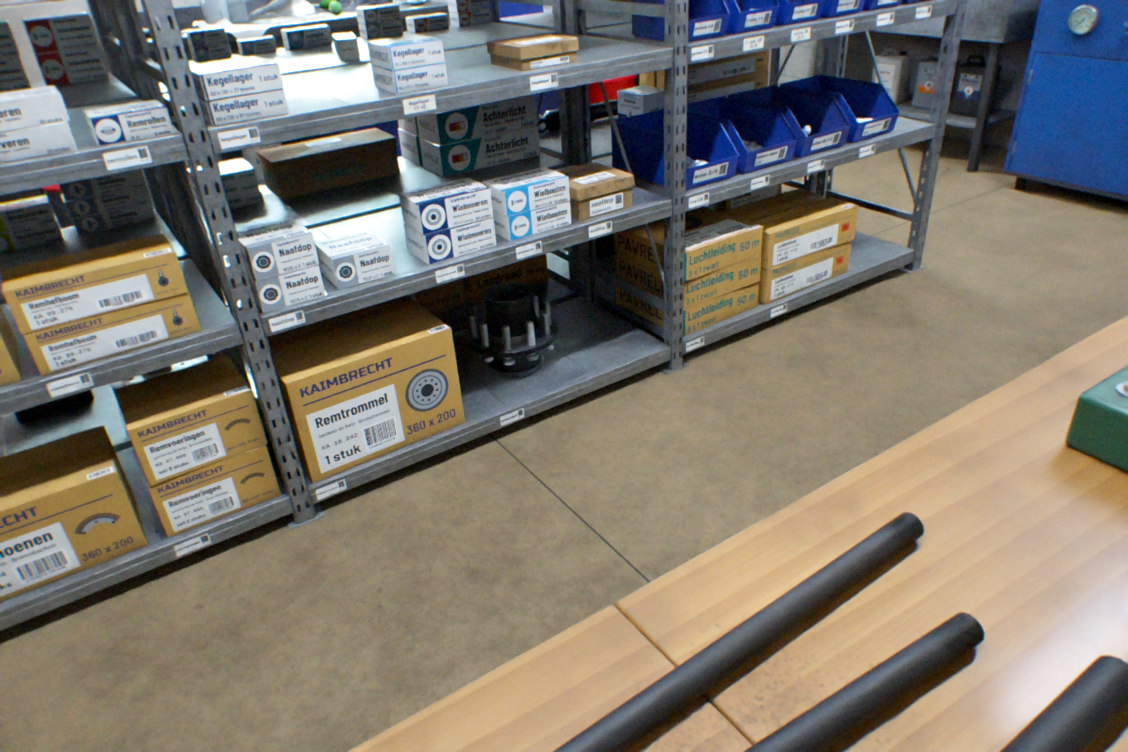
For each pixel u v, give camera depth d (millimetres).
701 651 459
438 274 1936
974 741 421
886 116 2665
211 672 1617
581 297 2847
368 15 2513
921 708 439
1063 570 520
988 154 4347
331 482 2002
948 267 3106
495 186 2025
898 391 2367
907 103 4528
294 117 1612
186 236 2015
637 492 2032
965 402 2297
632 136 2416
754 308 2694
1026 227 3414
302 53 2362
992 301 2836
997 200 3719
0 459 1786
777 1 2266
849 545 551
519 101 2629
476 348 2318
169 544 1826
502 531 1934
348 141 2575
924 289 2950
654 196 2294
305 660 1629
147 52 1816
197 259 2051
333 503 2064
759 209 2797
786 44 2270
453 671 1585
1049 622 485
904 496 592
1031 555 533
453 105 1789
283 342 2028
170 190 1967
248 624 1722
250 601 1781
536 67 1908
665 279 2410
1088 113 3437
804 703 446
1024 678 452
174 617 1752
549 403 2306
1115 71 3302
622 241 2631
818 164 2544
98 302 1563
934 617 493
